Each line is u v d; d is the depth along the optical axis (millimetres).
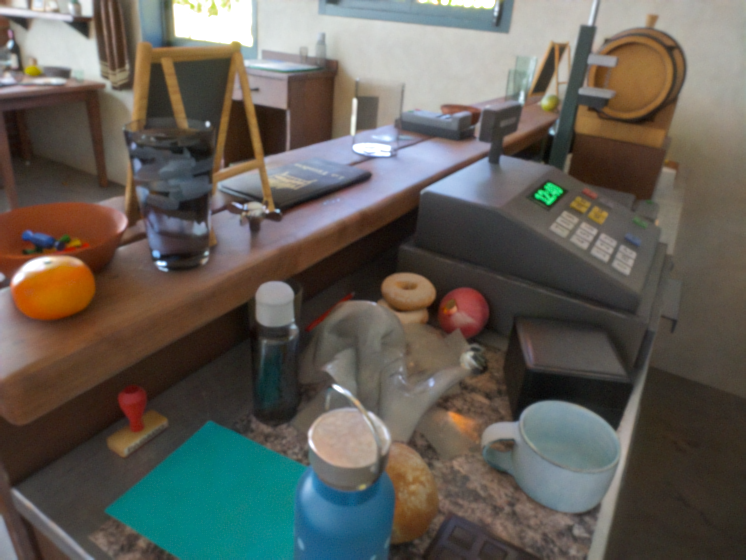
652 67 1324
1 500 545
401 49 2501
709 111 1955
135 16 3333
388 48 2532
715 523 1636
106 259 553
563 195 922
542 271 780
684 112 1999
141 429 577
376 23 2521
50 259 468
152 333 501
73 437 565
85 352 444
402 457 512
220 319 718
